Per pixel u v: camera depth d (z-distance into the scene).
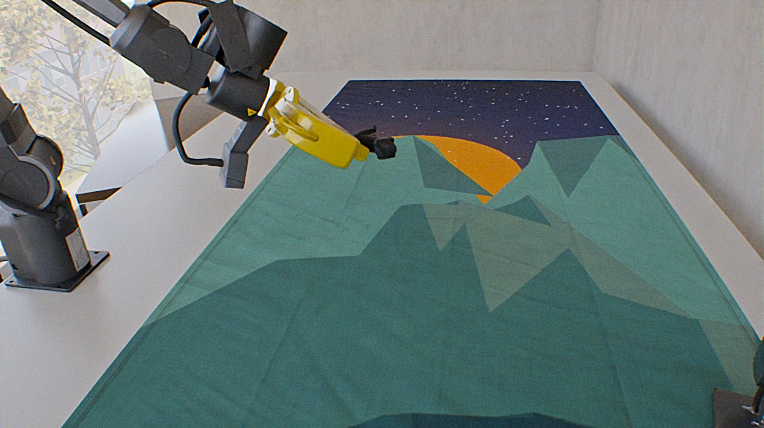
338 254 0.578
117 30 0.480
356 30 1.614
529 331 0.450
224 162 0.595
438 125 0.955
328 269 0.552
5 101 0.481
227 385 0.409
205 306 0.503
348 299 0.504
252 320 0.482
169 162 0.859
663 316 0.455
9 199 0.468
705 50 0.800
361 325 0.469
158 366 0.430
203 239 0.622
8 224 0.521
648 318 0.454
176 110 0.576
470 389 0.395
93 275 0.561
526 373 0.406
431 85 1.219
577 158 0.791
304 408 0.386
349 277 0.537
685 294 0.481
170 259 0.585
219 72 0.556
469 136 0.896
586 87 1.166
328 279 0.536
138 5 0.488
